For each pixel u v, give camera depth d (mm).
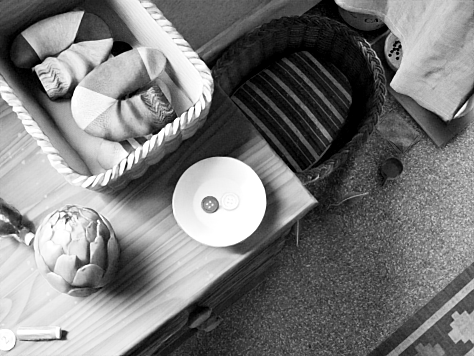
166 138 748
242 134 854
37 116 788
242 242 824
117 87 810
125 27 882
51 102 860
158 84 837
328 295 1558
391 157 1591
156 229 829
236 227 817
